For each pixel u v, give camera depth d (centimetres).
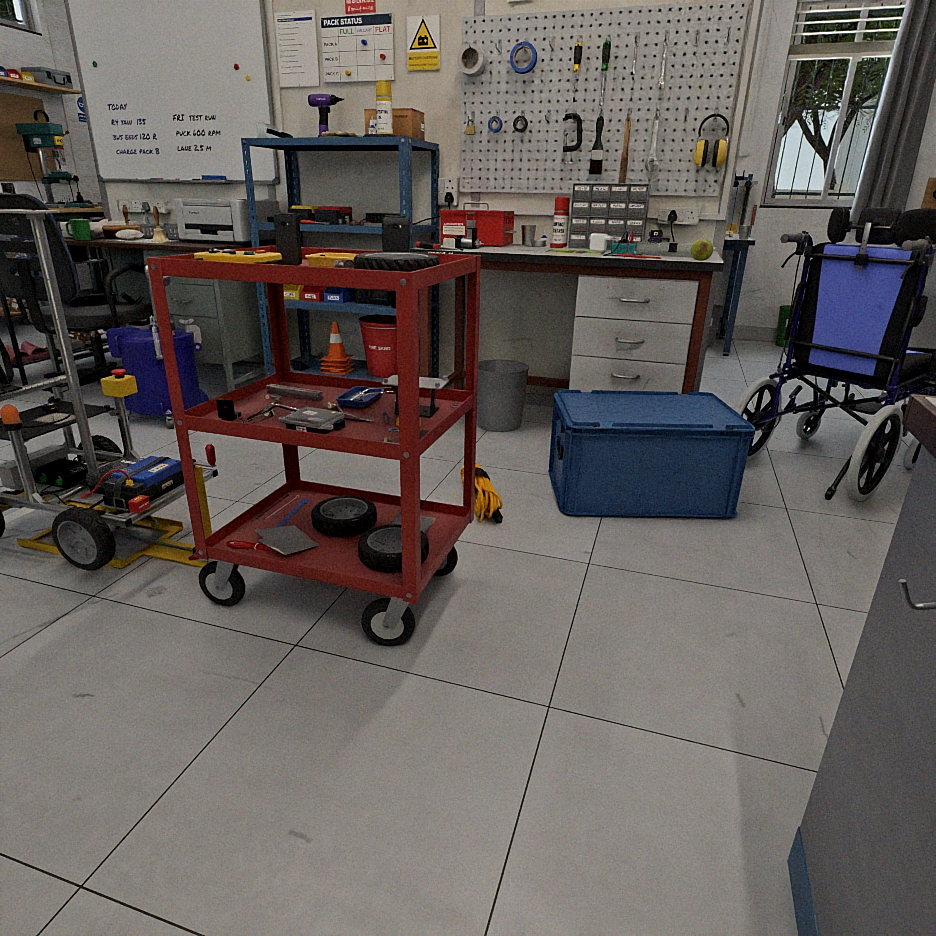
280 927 91.6
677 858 102.4
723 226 272.0
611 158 274.3
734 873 100.3
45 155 521.9
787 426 303.5
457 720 128.6
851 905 75.3
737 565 185.8
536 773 117.1
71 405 195.2
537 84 272.7
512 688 137.3
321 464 249.9
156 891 96.0
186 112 326.6
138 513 165.6
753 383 245.4
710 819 109.0
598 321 247.1
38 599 163.9
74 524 162.8
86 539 163.9
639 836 105.8
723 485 208.9
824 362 238.9
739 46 246.7
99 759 118.1
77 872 98.4
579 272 244.4
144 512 168.8
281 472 241.9
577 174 280.7
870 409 289.4
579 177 280.9
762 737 126.0
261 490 226.9
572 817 108.8
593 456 205.1
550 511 215.8
